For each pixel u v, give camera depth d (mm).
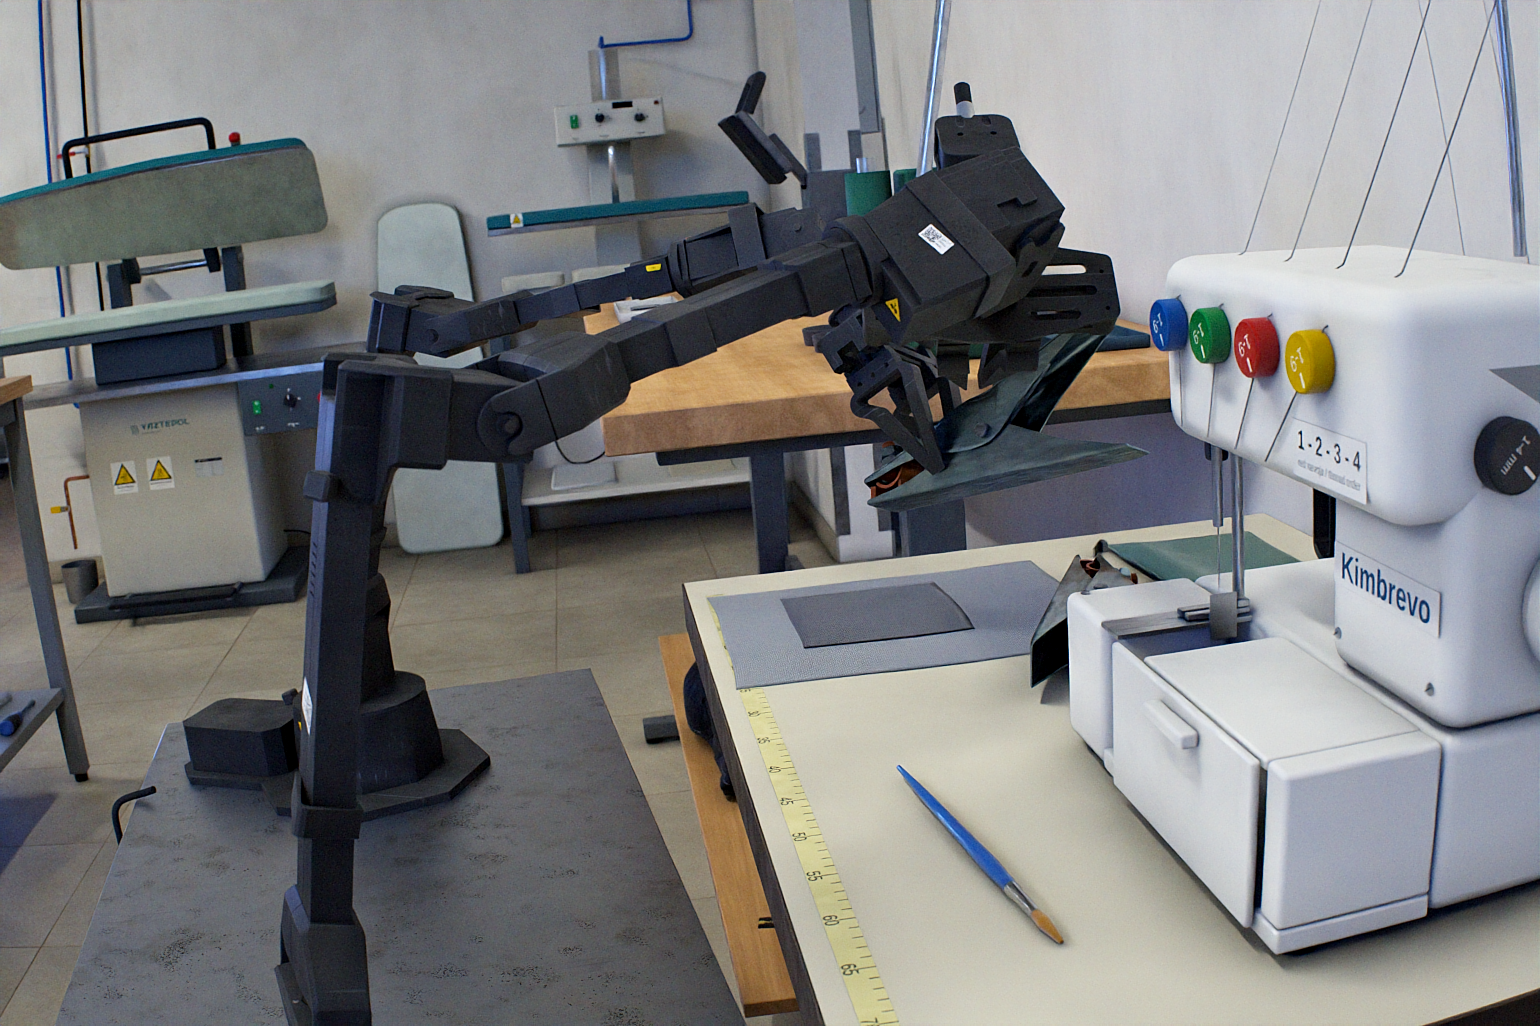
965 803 834
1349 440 612
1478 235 1037
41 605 2932
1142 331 1690
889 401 1438
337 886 664
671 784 2844
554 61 4779
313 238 4795
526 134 4814
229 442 4359
